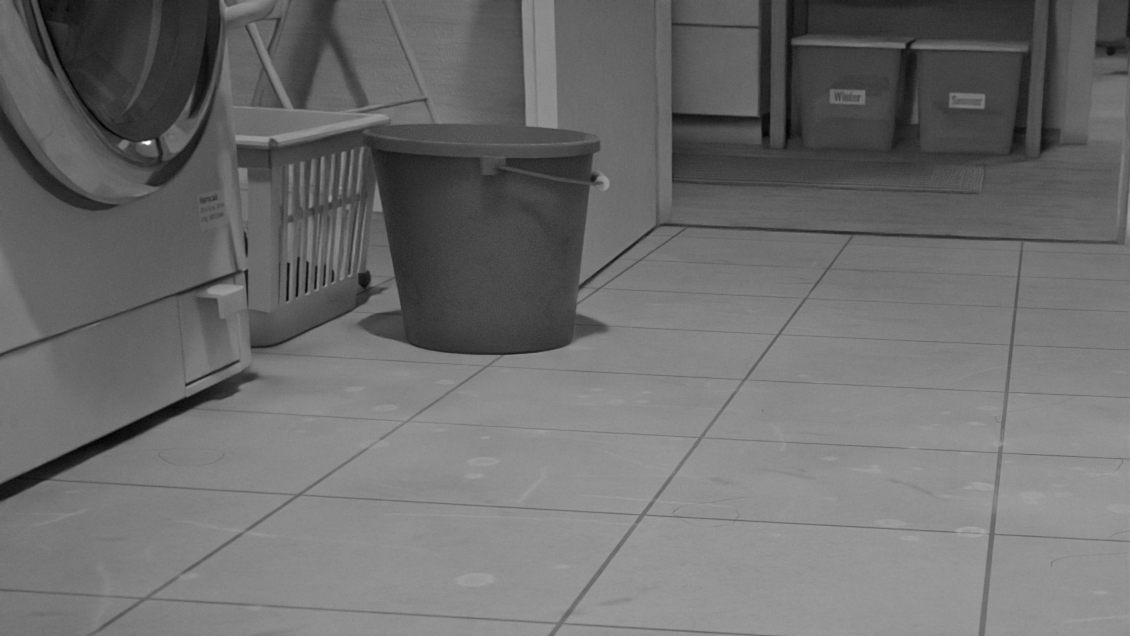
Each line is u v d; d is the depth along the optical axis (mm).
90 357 1782
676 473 1823
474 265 2287
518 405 2079
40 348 1695
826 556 1578
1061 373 2335
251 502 1679
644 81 3294
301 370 2210
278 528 1606
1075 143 5444
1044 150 5242
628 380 2223
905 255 3266
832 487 1791
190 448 1851
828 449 1933
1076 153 5176
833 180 4319
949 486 1806
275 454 1841
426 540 1587
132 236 1848
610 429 1986
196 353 2000
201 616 1390
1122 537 1657
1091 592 1506
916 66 5439
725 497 1745
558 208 2306
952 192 4189
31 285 1672
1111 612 1460
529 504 1702
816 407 2117
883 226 3625
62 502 1658
